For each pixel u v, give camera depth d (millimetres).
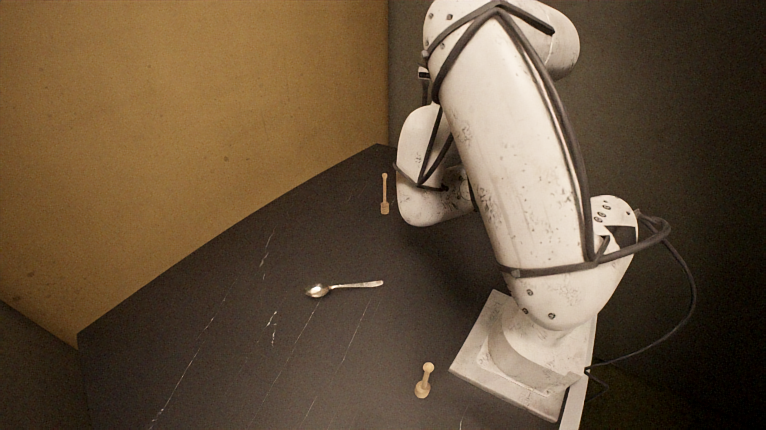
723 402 713
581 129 702
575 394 318
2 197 227
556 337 279
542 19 150
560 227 137
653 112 542
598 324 996
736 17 318
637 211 203
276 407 312
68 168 303
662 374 875
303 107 743
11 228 246
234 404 306
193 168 530
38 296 296
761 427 623
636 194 679
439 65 161
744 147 419
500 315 351
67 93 267
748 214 468
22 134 231
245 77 551
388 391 344
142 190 439
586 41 560
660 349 837
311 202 714
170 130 451
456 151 308
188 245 578
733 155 445
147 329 378
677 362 803
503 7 122
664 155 572
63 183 302
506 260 175
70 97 273
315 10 615
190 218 564
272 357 374
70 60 253
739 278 540
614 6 468
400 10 815
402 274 523
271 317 434
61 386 268
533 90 128
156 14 330
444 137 294
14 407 173
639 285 798
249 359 366
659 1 400
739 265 529
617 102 594
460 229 631
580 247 136
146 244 478
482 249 578
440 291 490
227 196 640
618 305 892
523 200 146
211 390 316
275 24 546
